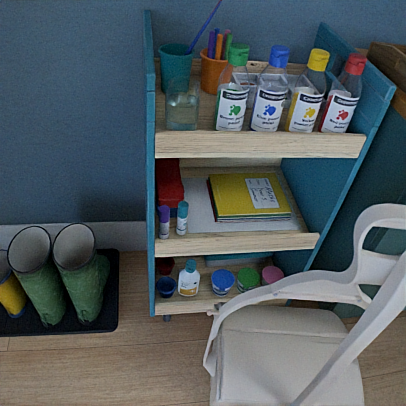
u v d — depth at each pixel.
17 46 0.801
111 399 0.982
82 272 0.921
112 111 0.963
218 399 0.659
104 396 0.986
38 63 0.839
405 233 0.800
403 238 0.814
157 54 0.868
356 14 0.851
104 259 1.257
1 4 0.730
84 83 0.894
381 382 1.079
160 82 0.841
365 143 0.690
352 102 0.665
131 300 1.215
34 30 0.782
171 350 1.105
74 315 1.149
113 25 0.803
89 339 1.102
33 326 1.105
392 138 0.751
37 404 0.948
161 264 1.173
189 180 1.047
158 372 1.052
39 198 1.144
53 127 0.970
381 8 0.845
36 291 0.940
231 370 0.675
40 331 1.096
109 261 1.278
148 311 1.193
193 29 0.835
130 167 1.107
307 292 0.608
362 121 0.694
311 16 0.845
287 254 1.101
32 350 1.055
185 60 0.742
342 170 0.777
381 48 0.778
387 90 0.612
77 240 1.029
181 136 0.627
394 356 1.145
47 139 0.994
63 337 1.097
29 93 0.889
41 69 0.850
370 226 0.321
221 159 1.089
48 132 0.979
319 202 0.888
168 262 1.169
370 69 0.657
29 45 0.805
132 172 1.122
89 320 1.101
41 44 0.808
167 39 0.845
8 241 1.239
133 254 1.353
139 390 1.009
